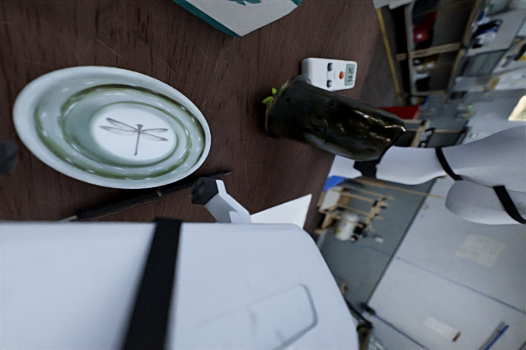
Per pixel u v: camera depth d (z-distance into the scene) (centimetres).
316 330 6.1
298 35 20.0
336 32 24.7
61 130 9.4
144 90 11.0
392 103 340.7
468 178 32.4
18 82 8.6
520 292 176.0
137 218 14.9
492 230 186.7
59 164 9.0
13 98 8.6
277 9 11.1
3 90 8.4
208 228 6.9
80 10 9.1
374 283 263.5
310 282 7.8
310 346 5.5
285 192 31.2
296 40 20.1
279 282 6.8
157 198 15.4
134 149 12.3
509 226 179.3
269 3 10.7
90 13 9.3
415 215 229.0
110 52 10.3
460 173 31.5
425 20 203.1
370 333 250.7
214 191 10.2
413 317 233.6
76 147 10.1
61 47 9.1
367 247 268.4
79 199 11.8
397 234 242.6
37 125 8.3
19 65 8.4
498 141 27.7
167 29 11.8
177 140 14.0
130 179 12.0
